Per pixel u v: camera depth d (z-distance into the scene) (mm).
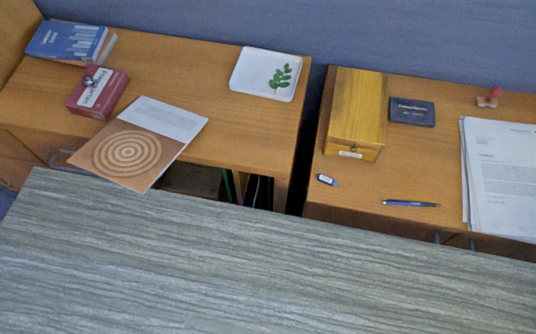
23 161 1318
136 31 1102
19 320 662
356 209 877
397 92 1038
